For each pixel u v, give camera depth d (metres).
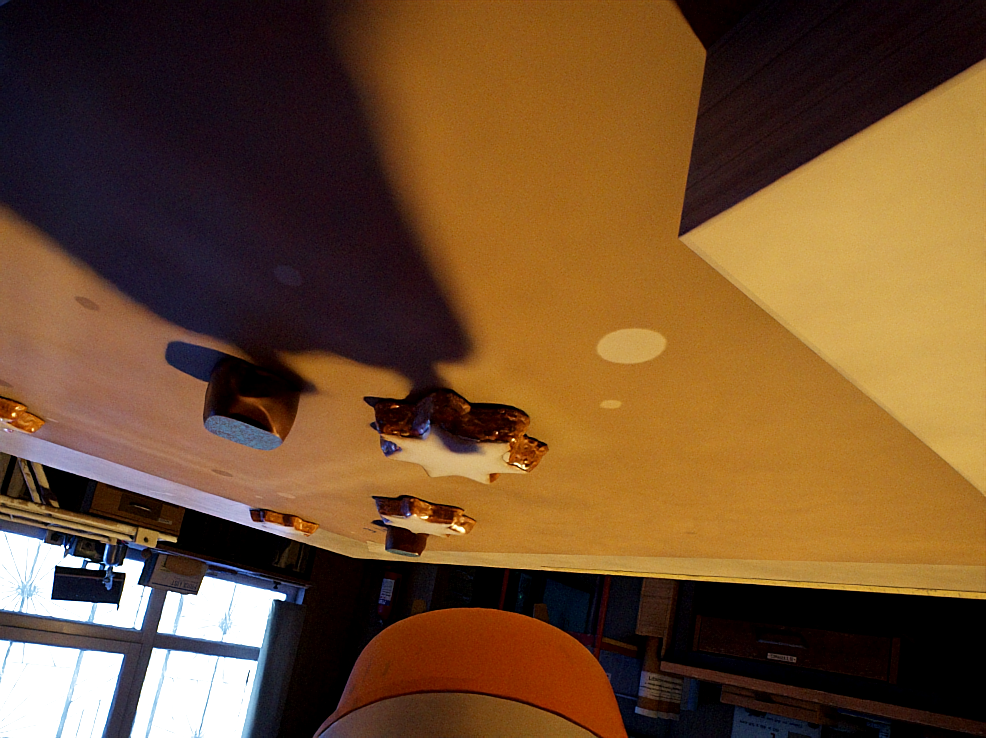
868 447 0.127
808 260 0.052
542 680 0.114
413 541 0.358
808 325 0.060
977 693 1.644
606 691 0.124
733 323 0.095
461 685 0.093
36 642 3.086
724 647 1.659
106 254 0.116
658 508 0.206
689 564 0.293
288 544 3.997
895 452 0.127
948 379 0.064
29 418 0.273
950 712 1.256
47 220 0.108
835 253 0.050
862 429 0.120
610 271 0.089
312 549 3.188
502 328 0.111
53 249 0.118
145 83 0.073
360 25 0.060
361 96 0.068
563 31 0.056
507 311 0.105
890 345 0.061
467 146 0.072
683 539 0.243
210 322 0.136
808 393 0.111
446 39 0.059
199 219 0.098
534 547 0.336
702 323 0.097
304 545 4.143
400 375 0.142
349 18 0.059
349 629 4.370
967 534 0.166
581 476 0.190
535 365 0.123
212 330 0.140
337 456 0.231
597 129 0.066
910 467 0.132
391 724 0.088
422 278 0.101
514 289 0.098
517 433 0.150
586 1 0.053
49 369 0.199
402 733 0.085
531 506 0.243
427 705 0.090
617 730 0.112
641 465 0.168
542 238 0.085
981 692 1.639
